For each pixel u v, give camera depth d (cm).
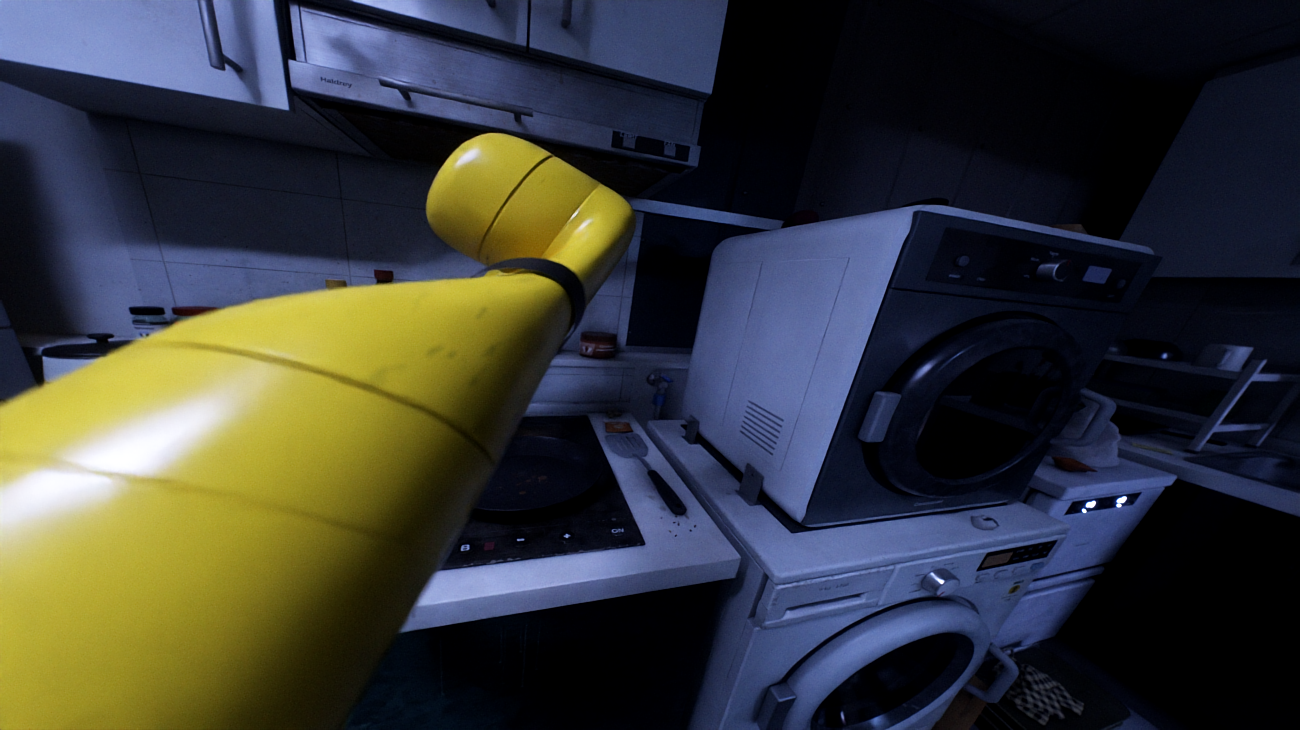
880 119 103.5
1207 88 113.6
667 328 109.3
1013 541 62.6
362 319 9.0
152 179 69.7
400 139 65.1
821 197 107.3
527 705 51.4
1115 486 87.7
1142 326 143.1
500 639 45.5
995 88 109.8
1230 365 106.6
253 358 7.3
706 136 93.2
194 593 5.2
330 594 6.3
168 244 73.5
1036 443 59.3
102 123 65.6
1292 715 83.0
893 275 43.7
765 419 62.4
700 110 64.2
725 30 86.0
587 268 17.2
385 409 7.9
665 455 86.7
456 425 9.2
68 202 68.3
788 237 59.3
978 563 61.9
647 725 61.3
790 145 99.5
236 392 6.8
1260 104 105.3
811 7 89.0
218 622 5.2
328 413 7.2
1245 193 106.9
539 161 19.8
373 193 79.2
